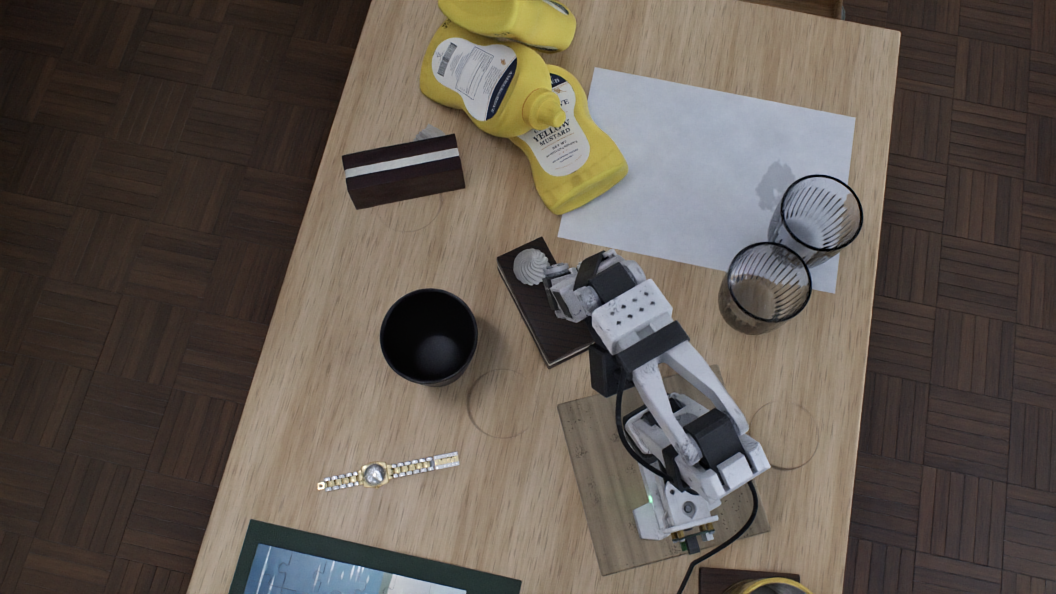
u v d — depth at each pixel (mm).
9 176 1773
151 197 1762
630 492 867
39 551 1561
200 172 1778
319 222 959
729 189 973
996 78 1856
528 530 865
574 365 914
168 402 1641
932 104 1837
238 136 1803
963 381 1664
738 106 1003
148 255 1726
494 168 979
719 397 648
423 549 859
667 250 951
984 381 1665
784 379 912
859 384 911
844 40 1031
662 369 914
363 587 842
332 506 871
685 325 928
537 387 907
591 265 718
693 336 924
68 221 1745
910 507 1595
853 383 911
